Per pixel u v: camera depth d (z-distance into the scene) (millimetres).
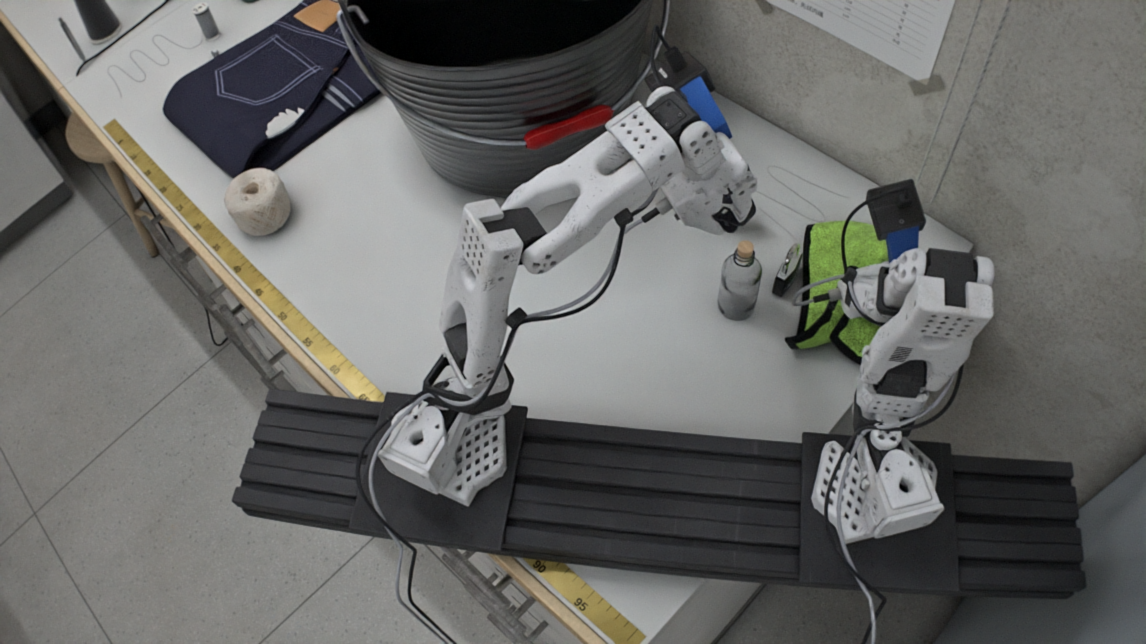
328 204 954
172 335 1794
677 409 781
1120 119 634
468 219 548
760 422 768
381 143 1004
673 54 618
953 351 528
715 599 877
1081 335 829
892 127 849
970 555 642
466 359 612
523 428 729
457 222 925
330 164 991
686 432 767
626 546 670
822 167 939
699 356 811
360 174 977
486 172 885
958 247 865
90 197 2069
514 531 682
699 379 797
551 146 852
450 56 1020
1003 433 1040
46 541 1524
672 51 617
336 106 1037
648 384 797
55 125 2259
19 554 1508
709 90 625
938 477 676
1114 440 884
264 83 1049
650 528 677
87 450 1639
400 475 672
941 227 882
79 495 1580
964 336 505
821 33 833
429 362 826
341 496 715
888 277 576
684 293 853
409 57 960
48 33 1238
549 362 818
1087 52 618
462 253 570
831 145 937
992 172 786
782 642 1359
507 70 728
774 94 949
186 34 1180
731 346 815
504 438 714
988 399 1020
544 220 918
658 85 630
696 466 705
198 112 1007
